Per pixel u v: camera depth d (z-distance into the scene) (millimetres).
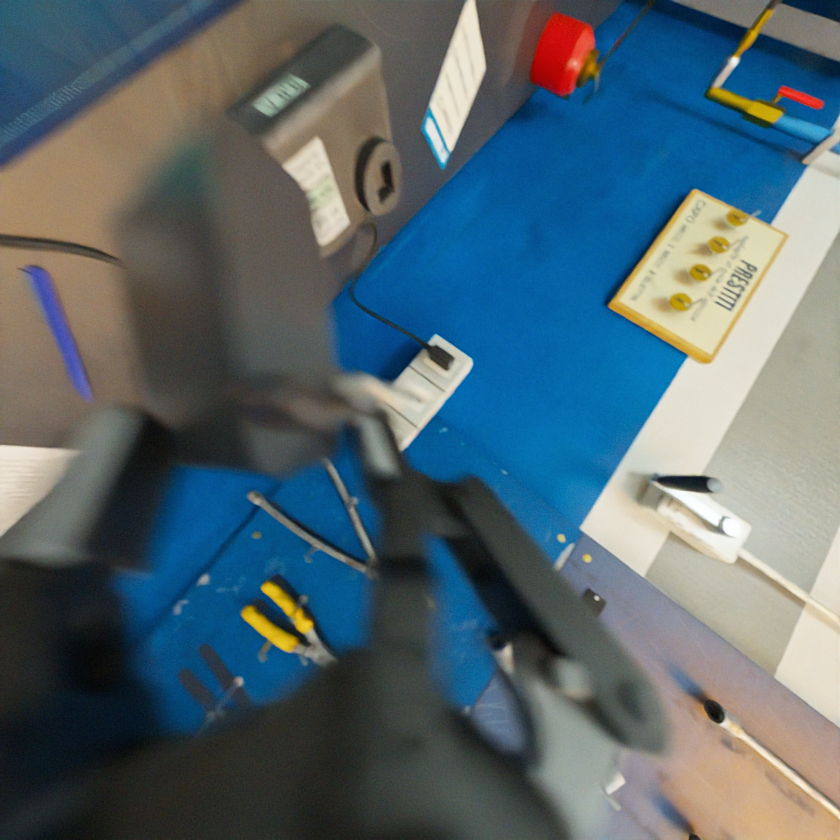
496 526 60
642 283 439
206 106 201
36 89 146
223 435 59
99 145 174
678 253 450
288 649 318
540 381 421
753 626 337
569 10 468
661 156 519
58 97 152
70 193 177
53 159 164
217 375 57
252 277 55
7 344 195
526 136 542
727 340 427
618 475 384
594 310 446
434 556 351
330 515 367
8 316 187
